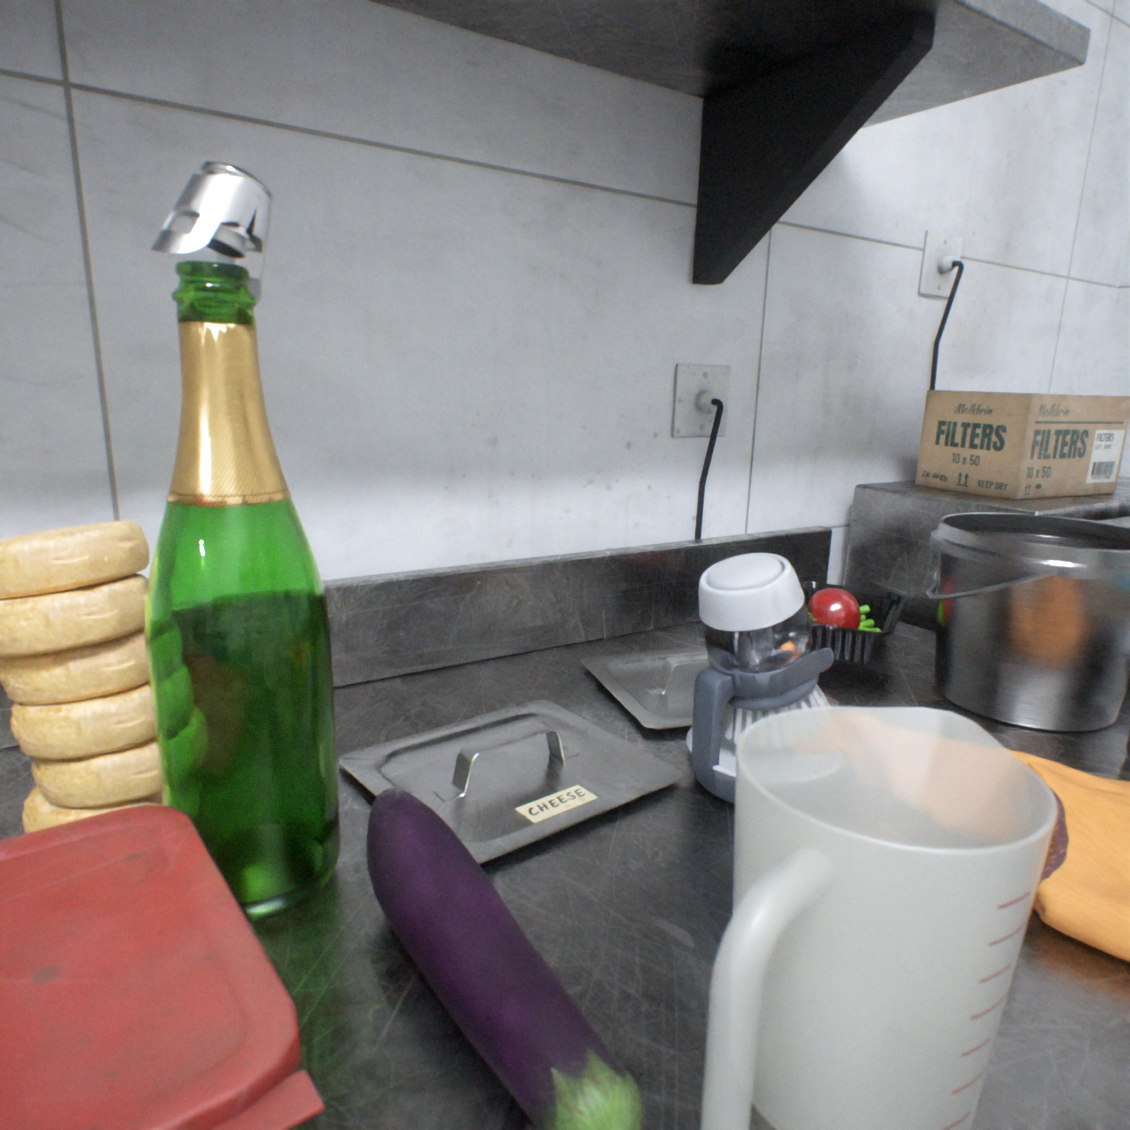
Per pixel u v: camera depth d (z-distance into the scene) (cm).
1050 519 72.0
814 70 66.9
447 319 68.8
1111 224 125.4
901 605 82.8
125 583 42.1
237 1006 23.6
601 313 77.3
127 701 41.7
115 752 42.0
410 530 71.2
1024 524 72.9
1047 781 43.2
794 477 97.6
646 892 41.0
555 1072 25.5
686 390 84.6
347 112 60.9
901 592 96.8
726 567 48.2
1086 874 39.7
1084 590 57.9
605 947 36.9
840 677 72.4
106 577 41.1
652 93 75.1
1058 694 60.9
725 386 87.5
